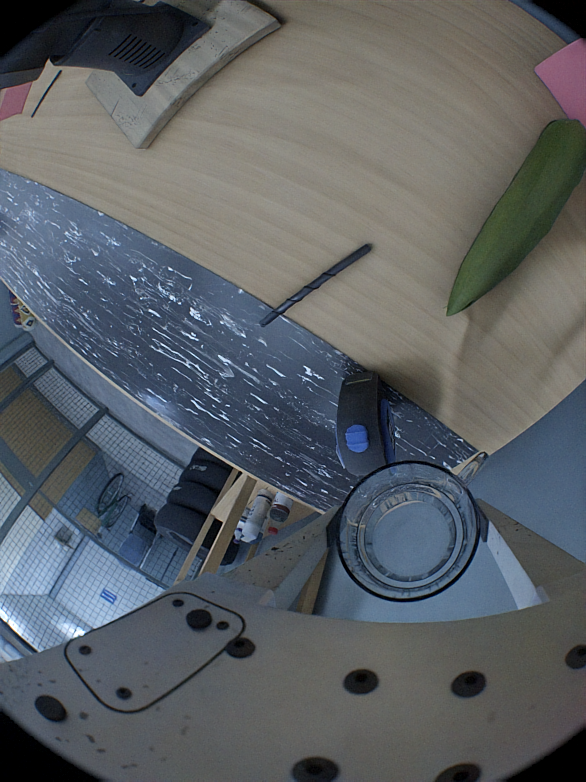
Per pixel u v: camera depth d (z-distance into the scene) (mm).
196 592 54
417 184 129
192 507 1469
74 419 2761
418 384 213
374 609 457
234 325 225
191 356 260
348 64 85
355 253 162
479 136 94
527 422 200
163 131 132
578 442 275
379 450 175
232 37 69
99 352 305
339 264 169
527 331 158
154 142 138
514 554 62
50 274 247
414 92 89
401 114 102
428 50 62
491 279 127
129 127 119
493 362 181
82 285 243
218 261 194
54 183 165
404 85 88
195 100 114
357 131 117
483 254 121
